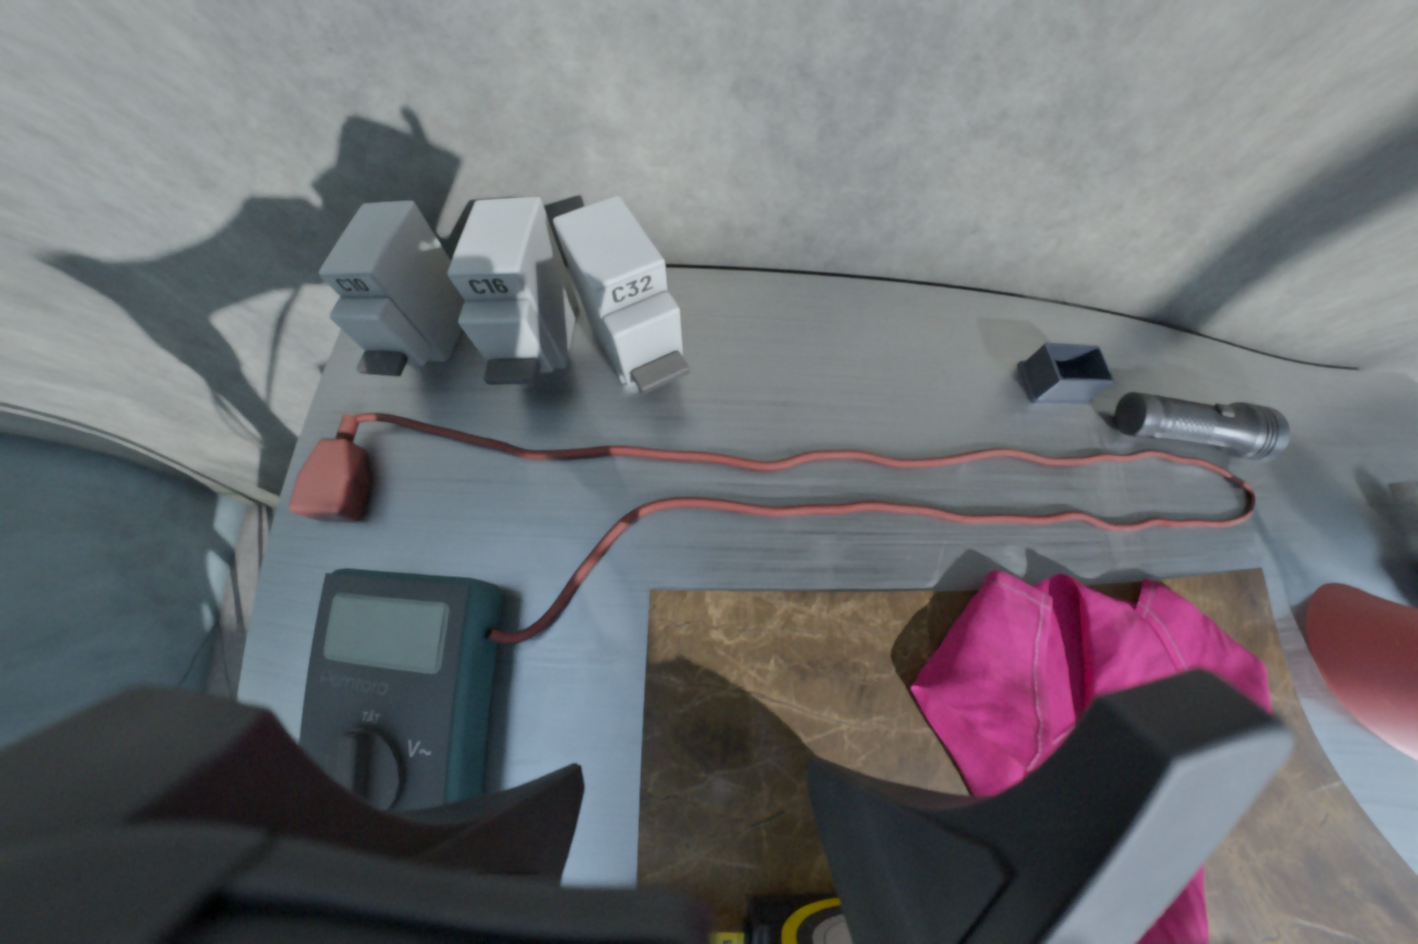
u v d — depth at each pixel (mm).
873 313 281
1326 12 130
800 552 224
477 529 221
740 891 168
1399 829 177
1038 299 316
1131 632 198
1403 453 276
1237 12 127
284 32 139
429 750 155
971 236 267
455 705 163
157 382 409
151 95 157
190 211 214
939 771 188
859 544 227
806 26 160
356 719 156
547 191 245
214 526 908
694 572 219
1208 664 196
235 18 135
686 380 257
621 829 177
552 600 211
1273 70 141
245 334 347
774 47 170
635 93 192
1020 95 175
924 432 252
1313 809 177
